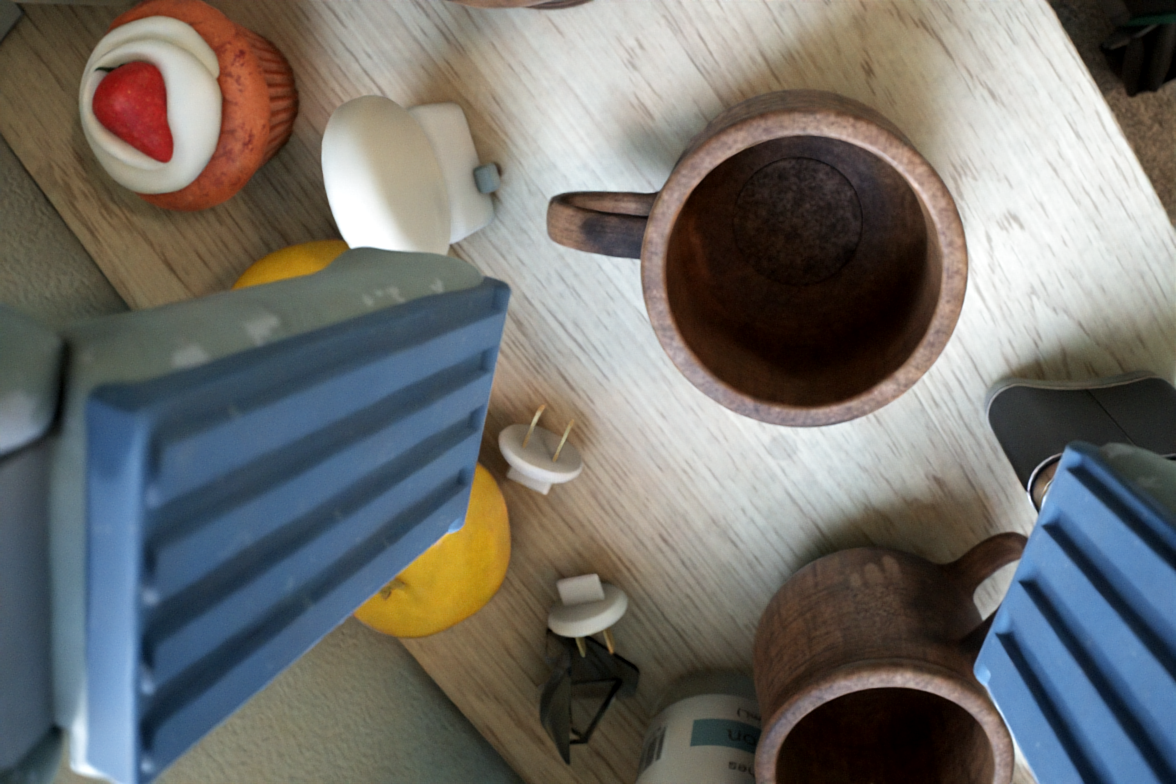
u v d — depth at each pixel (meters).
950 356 0.334
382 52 0.330
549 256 0.347
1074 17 0.809
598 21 0.313
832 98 0.265
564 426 0.371
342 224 0.256
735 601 0.387
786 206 0.313
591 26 0.314
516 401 0.371
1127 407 0.294
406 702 0.432
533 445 0.356
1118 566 0.058
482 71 0.327
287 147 0.349
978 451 0.345
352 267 0.065
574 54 0.319
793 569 0.376
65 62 0.352
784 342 0.318
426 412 0.064
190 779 0.312
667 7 0.308
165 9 0.286
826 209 0.311
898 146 0.220
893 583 0.318
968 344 0.331
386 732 0.410
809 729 0.363
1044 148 0.302
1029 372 0.330
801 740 0.351
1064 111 0.296
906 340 0.250
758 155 0.308
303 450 0.050
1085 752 0.057
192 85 0.280
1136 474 0.062
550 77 0.323
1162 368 0.320
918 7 0.293
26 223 0.380
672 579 0.388
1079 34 0.813
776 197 0.313
